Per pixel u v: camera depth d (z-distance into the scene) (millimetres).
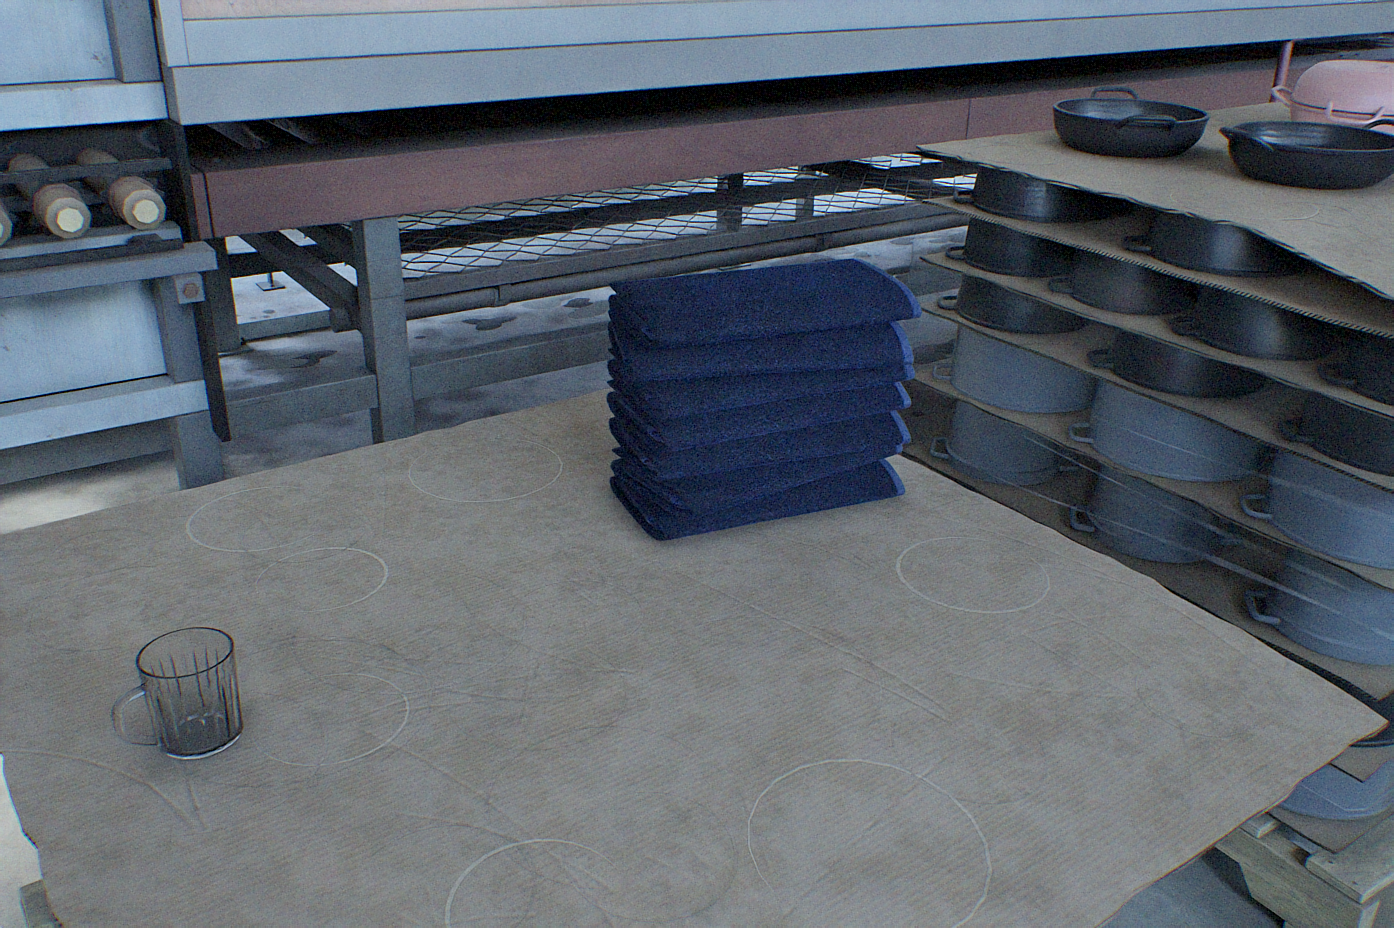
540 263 3065
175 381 2229
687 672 1229
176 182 2083
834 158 3281
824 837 1033
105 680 1198
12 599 1329
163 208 1801
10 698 1169
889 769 1111
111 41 2019
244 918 927
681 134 2989
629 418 1499
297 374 4004
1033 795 1095
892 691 1210
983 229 2135
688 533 1470
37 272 1786
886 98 3454
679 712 1169
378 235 2676
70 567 1392
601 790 1067
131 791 1054
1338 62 2287
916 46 2816
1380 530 1663
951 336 4472
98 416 2174
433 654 1249
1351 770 1745
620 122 3021
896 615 1333
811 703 1188
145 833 1008
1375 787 1837
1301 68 4302
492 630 1292
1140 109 2260
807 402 1489
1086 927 976
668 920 946
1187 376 1867
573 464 1666
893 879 999
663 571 1410
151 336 2239
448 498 1567
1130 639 1312
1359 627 1735
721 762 1106
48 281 1796
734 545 1469
